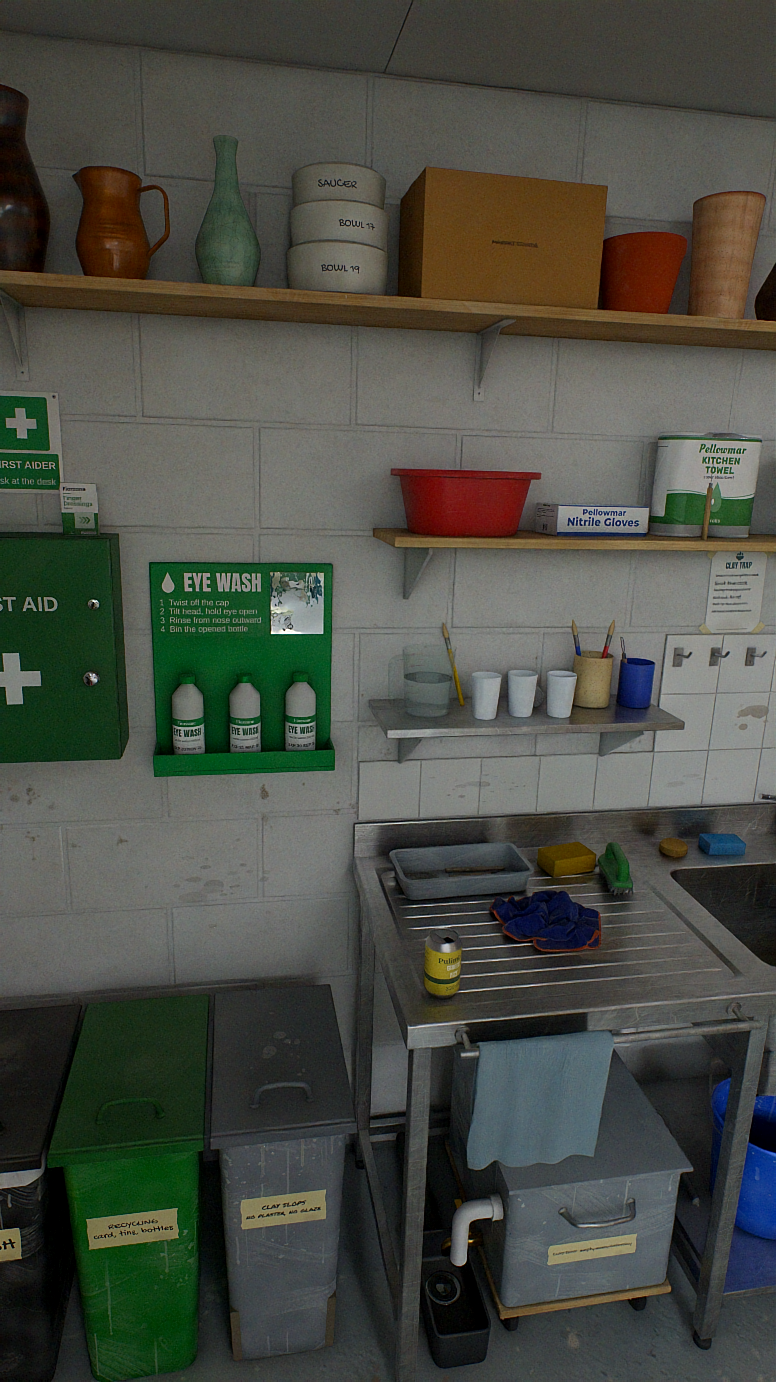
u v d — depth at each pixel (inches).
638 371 73.68
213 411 68.39
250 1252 65.13
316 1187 64.42
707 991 60.66
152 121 62.48
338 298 59.82
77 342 65.37
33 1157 58.40
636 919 70.78
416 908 71.56
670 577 79.28
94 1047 69.33
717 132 69.76
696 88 65.23
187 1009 74.51
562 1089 55.95
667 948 66.53
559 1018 57.88
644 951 66.02
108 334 65.60
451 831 81.22
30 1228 61.04
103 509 68.81
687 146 69.62
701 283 67.36
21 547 62.84
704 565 79.58
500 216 60.58
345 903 82.06
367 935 80.54
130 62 61.31
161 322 66.03
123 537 69.65
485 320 64.47
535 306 62.35
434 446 72.23
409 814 80.38
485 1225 72.70
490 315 62.39
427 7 54.93
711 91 65.66
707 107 68.50
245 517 70.96
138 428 67.70
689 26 56.34
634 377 73.76
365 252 59.97
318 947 82.77
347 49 60.73
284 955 82.32
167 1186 61.93
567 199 61.28
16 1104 62.96
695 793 85.42
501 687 79.07
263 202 65.15
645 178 69.67
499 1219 67.69
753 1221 74.05
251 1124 61.67
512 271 61.74
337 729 77.32
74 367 65.77
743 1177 73.55
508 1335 71.06
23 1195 60.00
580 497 75.71
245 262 59.81
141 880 77.67
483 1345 68.10
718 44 58.56
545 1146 57.22
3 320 64.09
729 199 64.66
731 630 81.72
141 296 58.97
